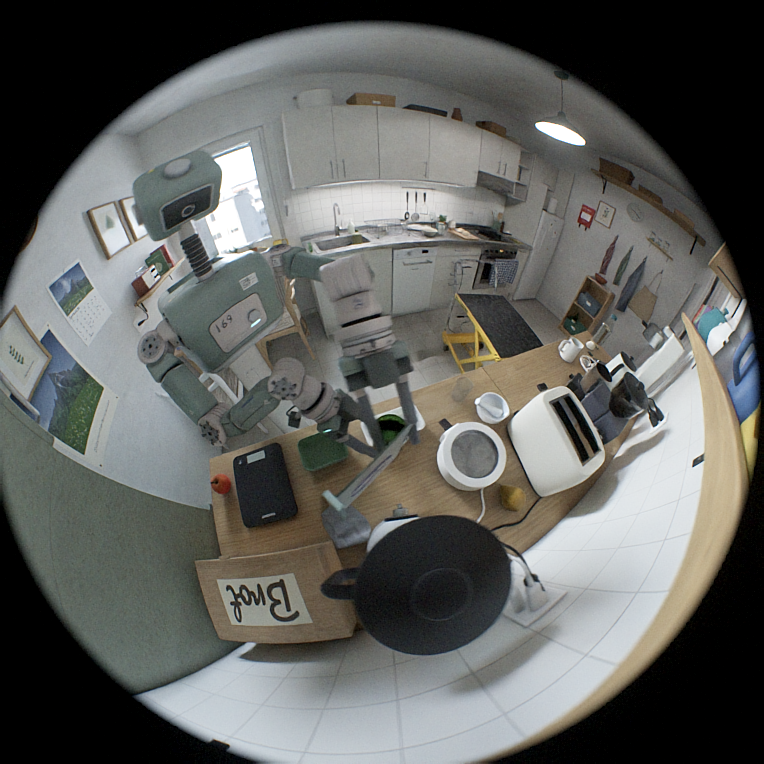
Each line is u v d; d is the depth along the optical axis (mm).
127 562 137
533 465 470
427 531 163
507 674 68
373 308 221
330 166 956
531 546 400
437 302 2303
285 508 484
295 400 324
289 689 101
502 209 1792
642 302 987
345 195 1408
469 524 163
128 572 125
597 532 232
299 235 1616
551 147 754
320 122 598
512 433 551
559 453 378
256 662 169
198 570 273
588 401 442
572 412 427
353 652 224
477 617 111
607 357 768
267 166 939
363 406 269
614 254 1082
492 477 457
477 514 472
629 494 233
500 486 505
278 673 143
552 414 406
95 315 405
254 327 442
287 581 288
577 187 944
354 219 1649
